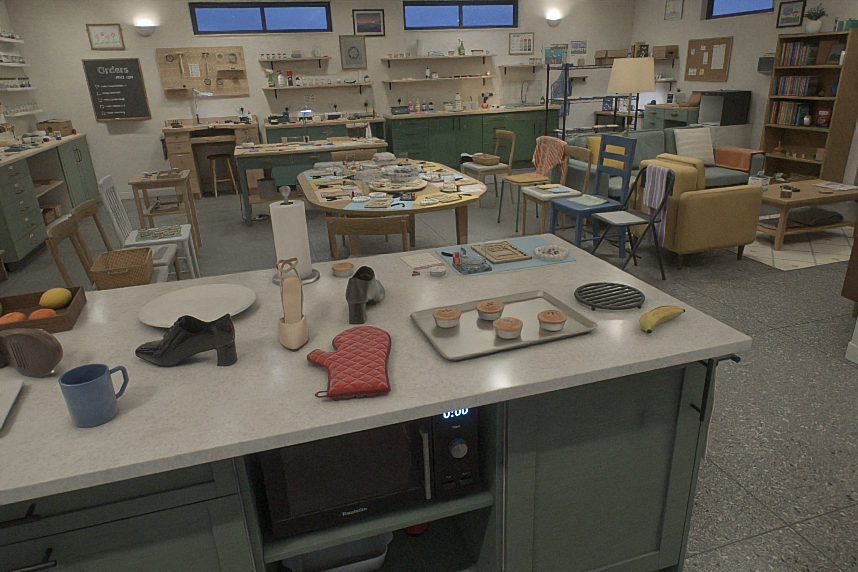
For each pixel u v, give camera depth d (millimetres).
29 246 5097
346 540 1284
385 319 1448
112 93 7225
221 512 1127
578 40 8811
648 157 5867
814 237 4922
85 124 7264
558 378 1150
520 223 5743
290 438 1015
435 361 1231
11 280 4670
